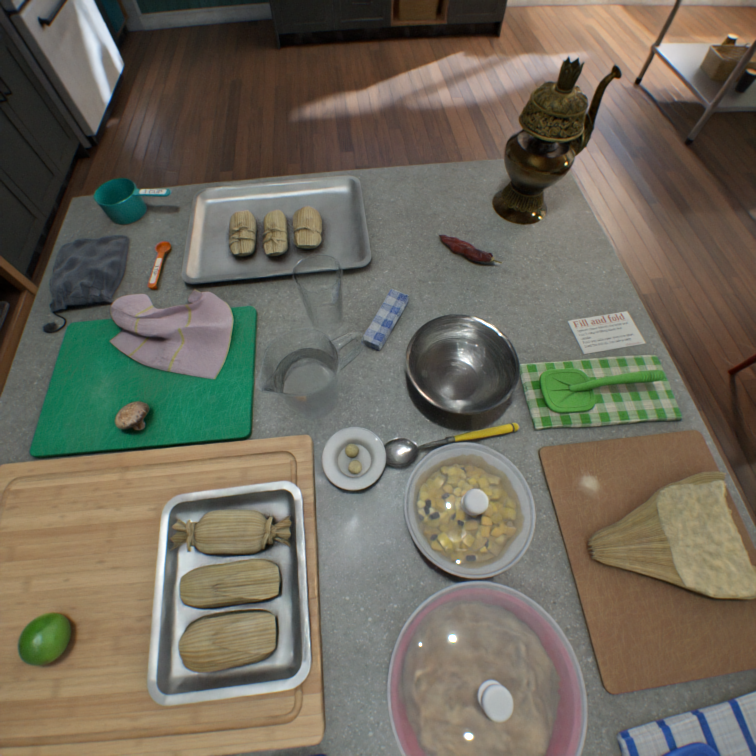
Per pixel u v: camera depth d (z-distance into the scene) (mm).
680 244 2014
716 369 1675
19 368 621
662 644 444
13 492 511
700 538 493
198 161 2341
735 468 1474
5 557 474
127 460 532
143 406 545
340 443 547
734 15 3355
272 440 544
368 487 534
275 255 703
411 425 574
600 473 536
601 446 554
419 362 593
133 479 520
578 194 804
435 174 833
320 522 514
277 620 444
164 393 586
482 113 2558
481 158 2336
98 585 461
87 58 2271
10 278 1740
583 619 460
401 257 724
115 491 512
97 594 457
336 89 2700
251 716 404
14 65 1819
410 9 2886
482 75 2786
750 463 1483
